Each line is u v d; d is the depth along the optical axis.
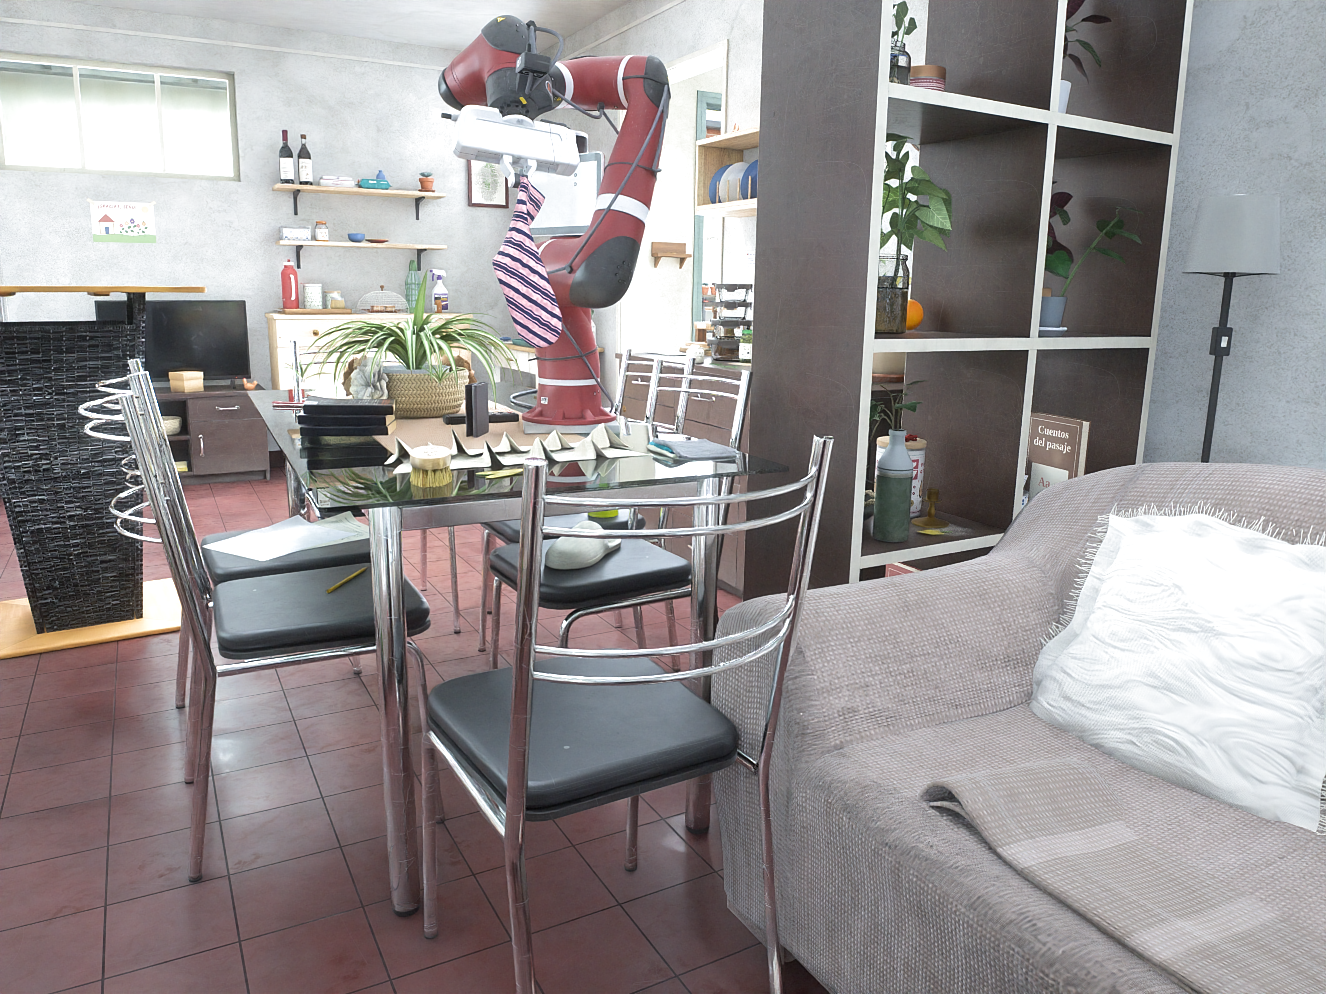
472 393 1.877
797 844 1.242
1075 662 1.326
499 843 1.780
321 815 1.860
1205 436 1.946
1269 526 1.254
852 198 1.730
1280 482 1.291
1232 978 0.804
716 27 3.883
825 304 1.826
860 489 1.805
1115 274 2.237
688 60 4.075
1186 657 1.195
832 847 1.169
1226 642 1.178
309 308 5.166
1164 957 0.829
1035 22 1.874
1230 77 2.090
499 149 1.420
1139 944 0.846
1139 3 2.112
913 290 2.248
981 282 2.064
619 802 1.933
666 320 5.055
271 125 5.069
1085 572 1.454
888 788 1.120
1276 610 1.162
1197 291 2.210
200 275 5.041
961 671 1.340
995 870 0.972
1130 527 1.412
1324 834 1.039
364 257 5.449
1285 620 1.152
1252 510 1.289
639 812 1.897
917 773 1.164
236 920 1.539
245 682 2.478
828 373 1.838
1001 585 1.441
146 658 2.620
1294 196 1.997
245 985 1.393
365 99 5.282
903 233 2.078
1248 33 2.045
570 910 1.589
